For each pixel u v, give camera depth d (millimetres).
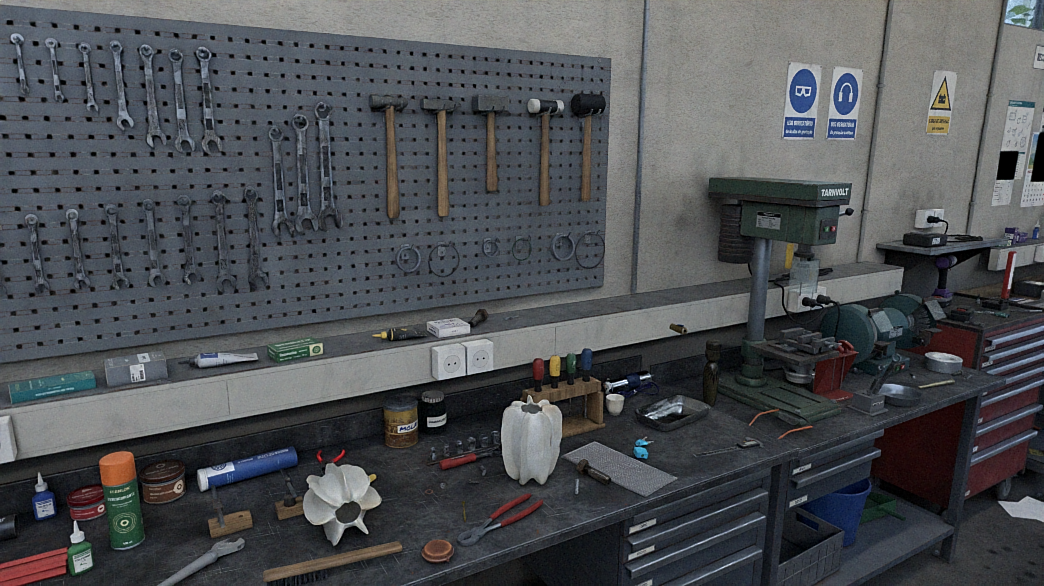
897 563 2578
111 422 1440
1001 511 3222
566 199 2129
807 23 2568
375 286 1856
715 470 1755
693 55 2307
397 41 1752
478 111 1911
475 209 1969
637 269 2370
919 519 2835
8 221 1406
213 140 1575
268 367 1590
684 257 2479
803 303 2528
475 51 1870
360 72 1719
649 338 2222
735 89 2442
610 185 2234
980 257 3630
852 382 2554
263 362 1617
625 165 2249
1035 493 3391
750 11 2403
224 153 1611
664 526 1731
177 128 1521
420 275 1920
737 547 1933
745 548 1955
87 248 1489
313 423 1849
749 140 2532
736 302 2409
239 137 1621
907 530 2754
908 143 3074
